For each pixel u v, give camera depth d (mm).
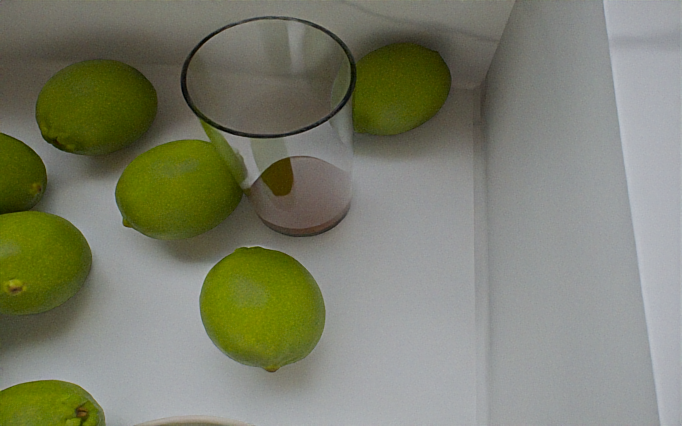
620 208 180
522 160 300
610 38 200
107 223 383
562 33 252
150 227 341
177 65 432
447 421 329
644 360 158
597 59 209
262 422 329
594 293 195
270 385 338
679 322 158
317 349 346
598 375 187
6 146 353
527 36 311
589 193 206
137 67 435
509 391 292
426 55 367
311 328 309
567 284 221
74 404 288
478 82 426
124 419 331
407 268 367
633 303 167
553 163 249
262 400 334
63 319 356
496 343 326
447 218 382
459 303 357
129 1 370
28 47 423
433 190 391
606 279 187
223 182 343
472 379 338
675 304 160
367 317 354
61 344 349
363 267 368
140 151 406
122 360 345
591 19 219
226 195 345
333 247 374
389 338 349
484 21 366
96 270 369
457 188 391
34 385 295
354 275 366
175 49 414
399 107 364
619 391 172
